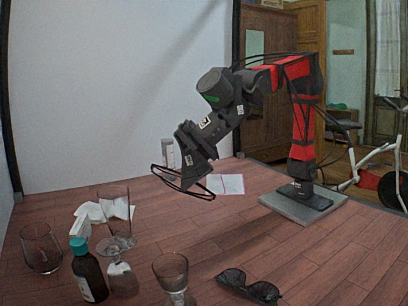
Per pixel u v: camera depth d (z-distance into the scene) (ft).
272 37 10.311
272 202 2.493
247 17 9.430
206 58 3.683
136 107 2.985
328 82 15.723
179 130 1.436
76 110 2.459
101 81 2.667
